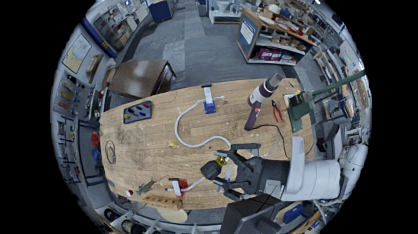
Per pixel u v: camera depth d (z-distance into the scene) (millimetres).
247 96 554
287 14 601
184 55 1714
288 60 1496
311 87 1561
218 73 1594
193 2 2830
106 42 1287
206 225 956
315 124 1355
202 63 1651
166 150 490
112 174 428
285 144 484
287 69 1649
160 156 482
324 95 1522
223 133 509
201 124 521
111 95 1574
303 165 70
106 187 997
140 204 1040
